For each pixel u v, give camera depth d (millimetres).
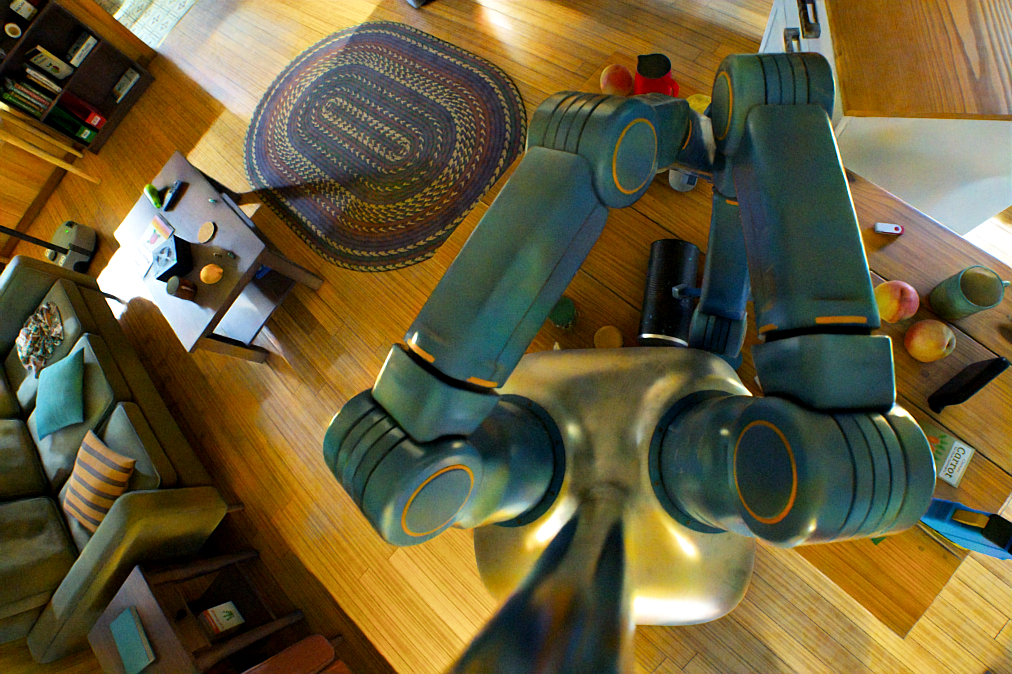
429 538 389
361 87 2312
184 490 1655
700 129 447
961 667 1142
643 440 475
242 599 1687
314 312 2062
